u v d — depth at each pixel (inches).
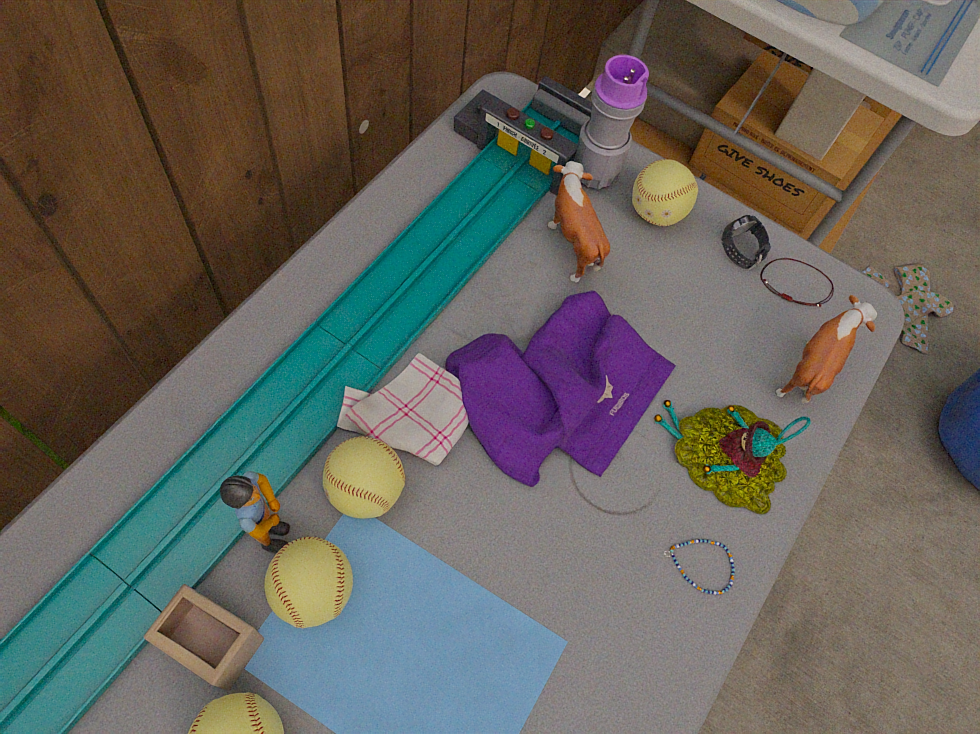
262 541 26.50
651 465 30.80
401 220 35.04
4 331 31.21
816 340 31.37
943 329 71.43
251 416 29.91
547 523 29.30
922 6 45.87
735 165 73.50
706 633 28.02
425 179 36.25
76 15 25.97
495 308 33.41
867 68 43.05
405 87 47.56
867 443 65.25
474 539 28.75
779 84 72.22
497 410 29.75
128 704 25.17
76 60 26.94
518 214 35.66
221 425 29.63
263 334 31.75
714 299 34.76
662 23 77.40
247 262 43.64
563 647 27.30
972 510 63.38
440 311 32.91
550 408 30.56
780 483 31.00
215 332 31.58
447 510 29.15
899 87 42.75
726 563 29.28
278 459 29.24
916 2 45.99
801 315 34.83
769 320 34.54
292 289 32.85
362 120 45.47
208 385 30.49
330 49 38.94
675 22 77.66
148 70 29.88
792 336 34.27
